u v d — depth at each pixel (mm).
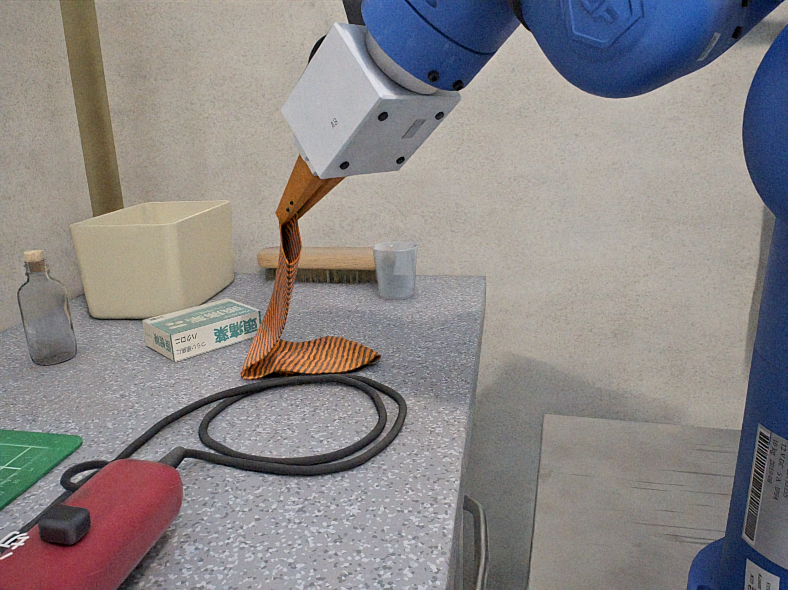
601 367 813
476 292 721
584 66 254
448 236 797
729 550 325
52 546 234
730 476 462
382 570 288
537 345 819
